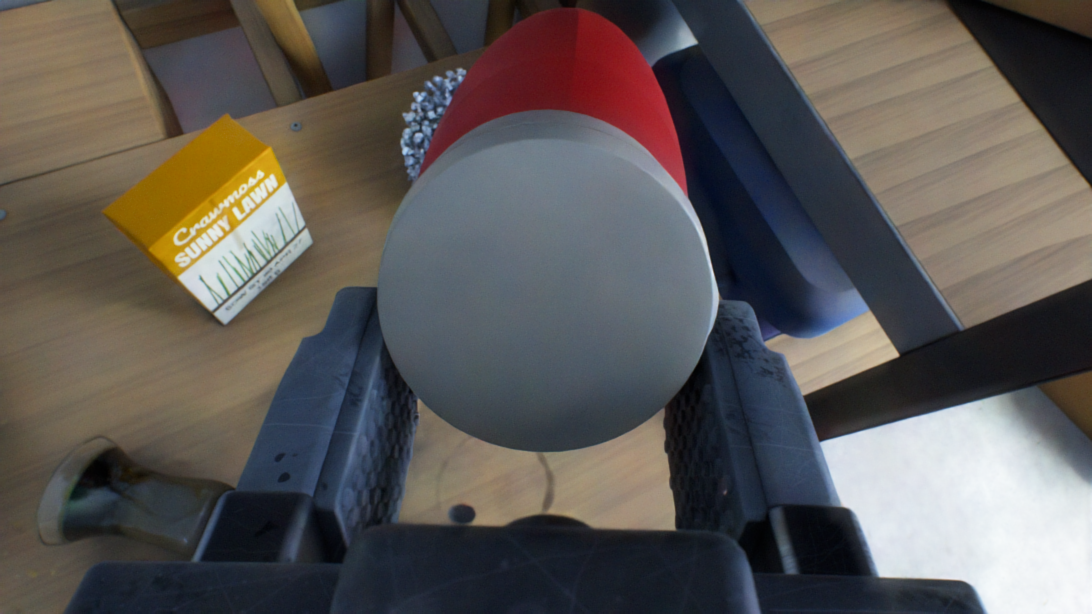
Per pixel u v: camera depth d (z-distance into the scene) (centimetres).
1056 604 133.9
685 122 62.4
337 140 47.0
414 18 54.5
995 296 38.3
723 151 61.4
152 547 37.0
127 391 39.4
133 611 6.7
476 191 9.5
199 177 32.4
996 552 135.4
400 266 9.9
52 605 35.4
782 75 41.5
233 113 67.6
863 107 41.5
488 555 5.1
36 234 41.6
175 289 41.8
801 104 41.0
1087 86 45.0
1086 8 44.3
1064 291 30.7
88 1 47.5
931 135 41.6
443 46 53.8
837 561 8.1
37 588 35.5
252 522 8.1
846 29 43.4
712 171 61.3
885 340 86.8
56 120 44.2
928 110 42.2
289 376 10.0
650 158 10.2
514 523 5.7
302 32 50.7
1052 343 32.2
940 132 41.8
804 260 58.9
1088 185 42.2
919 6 45.2
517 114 11.5
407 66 73.5
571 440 11.0
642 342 10.4
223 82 63.4
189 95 63.0
